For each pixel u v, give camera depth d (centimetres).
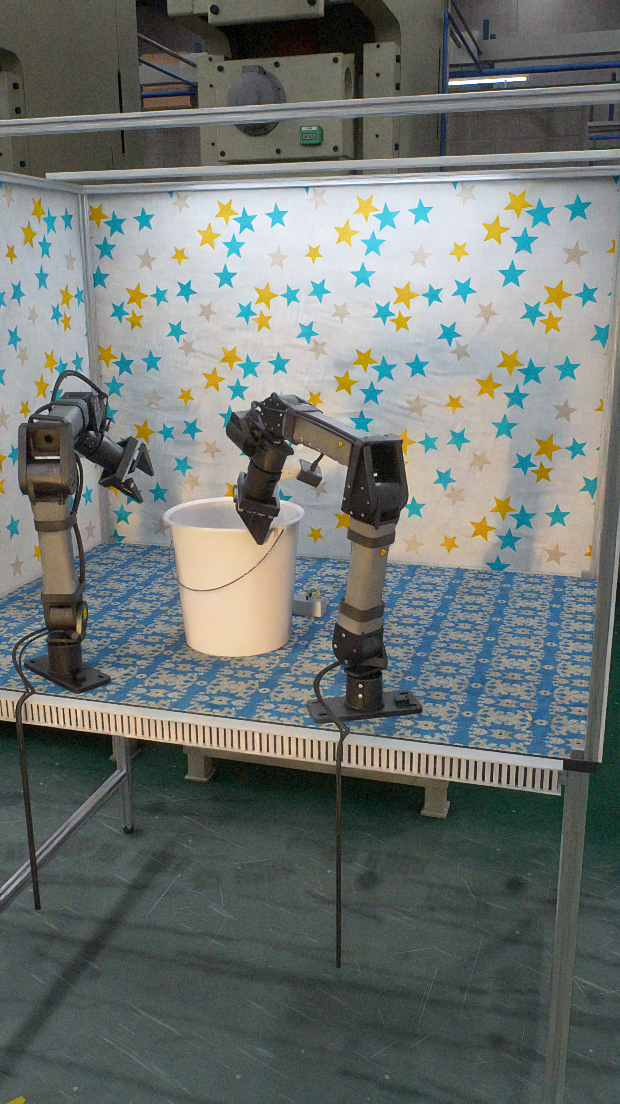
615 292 211.5
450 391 229.0
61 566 168.9
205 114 134.1
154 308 244.3
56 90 630.4
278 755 154.8
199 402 247.8
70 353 242.2
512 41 796.8
